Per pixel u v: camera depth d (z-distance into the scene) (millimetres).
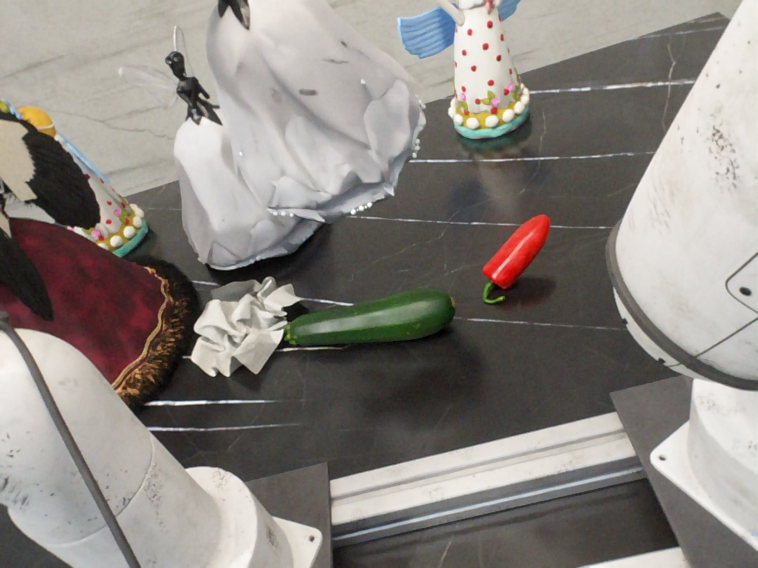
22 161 671
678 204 183
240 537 417
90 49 1104
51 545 334
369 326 647
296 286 784
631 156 782
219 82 520
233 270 847
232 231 788
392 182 574
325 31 492
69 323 679
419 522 505
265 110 513
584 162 800
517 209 771
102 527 333
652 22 1134
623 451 470
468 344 639
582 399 557
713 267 180
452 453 509
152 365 717
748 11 142
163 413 691
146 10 1066
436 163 894
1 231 617
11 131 661
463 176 853
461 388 602
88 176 896
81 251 710
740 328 189
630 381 557
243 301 712
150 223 1002
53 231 702
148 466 352
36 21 1067
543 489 491
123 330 713
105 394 327
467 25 823
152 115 1193
